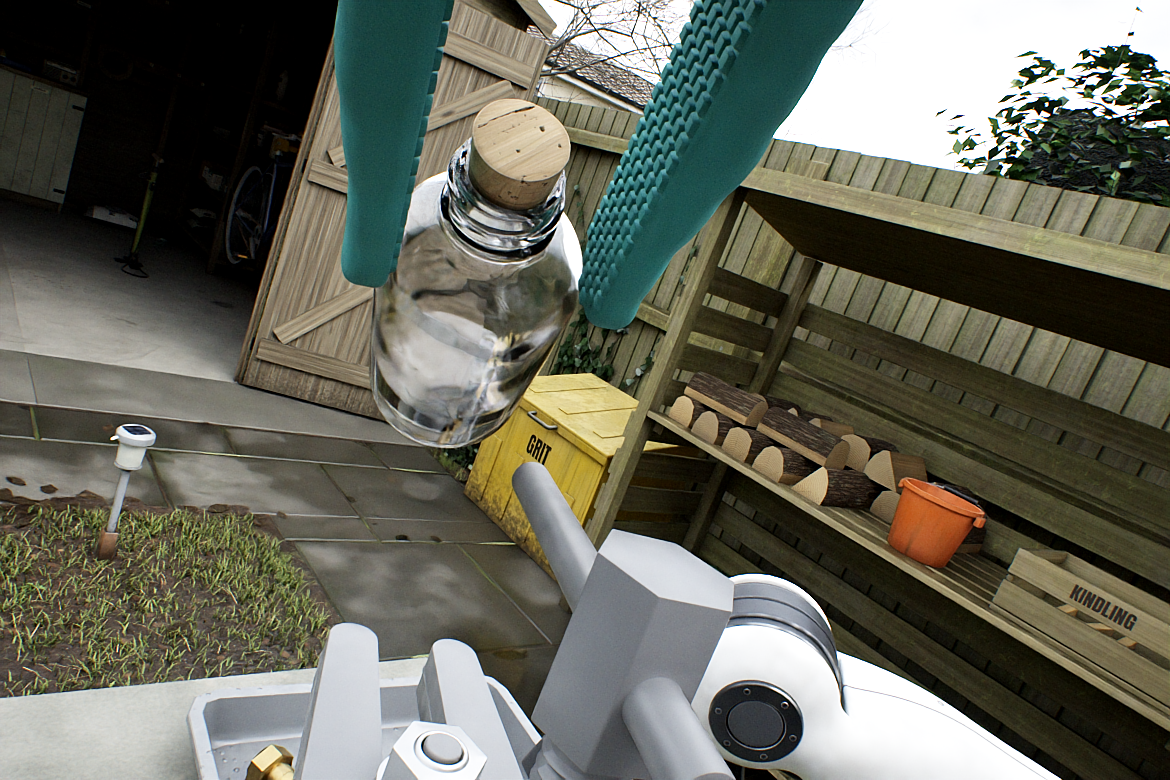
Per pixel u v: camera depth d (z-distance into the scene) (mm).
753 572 2742
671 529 2856
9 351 2991
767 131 106
